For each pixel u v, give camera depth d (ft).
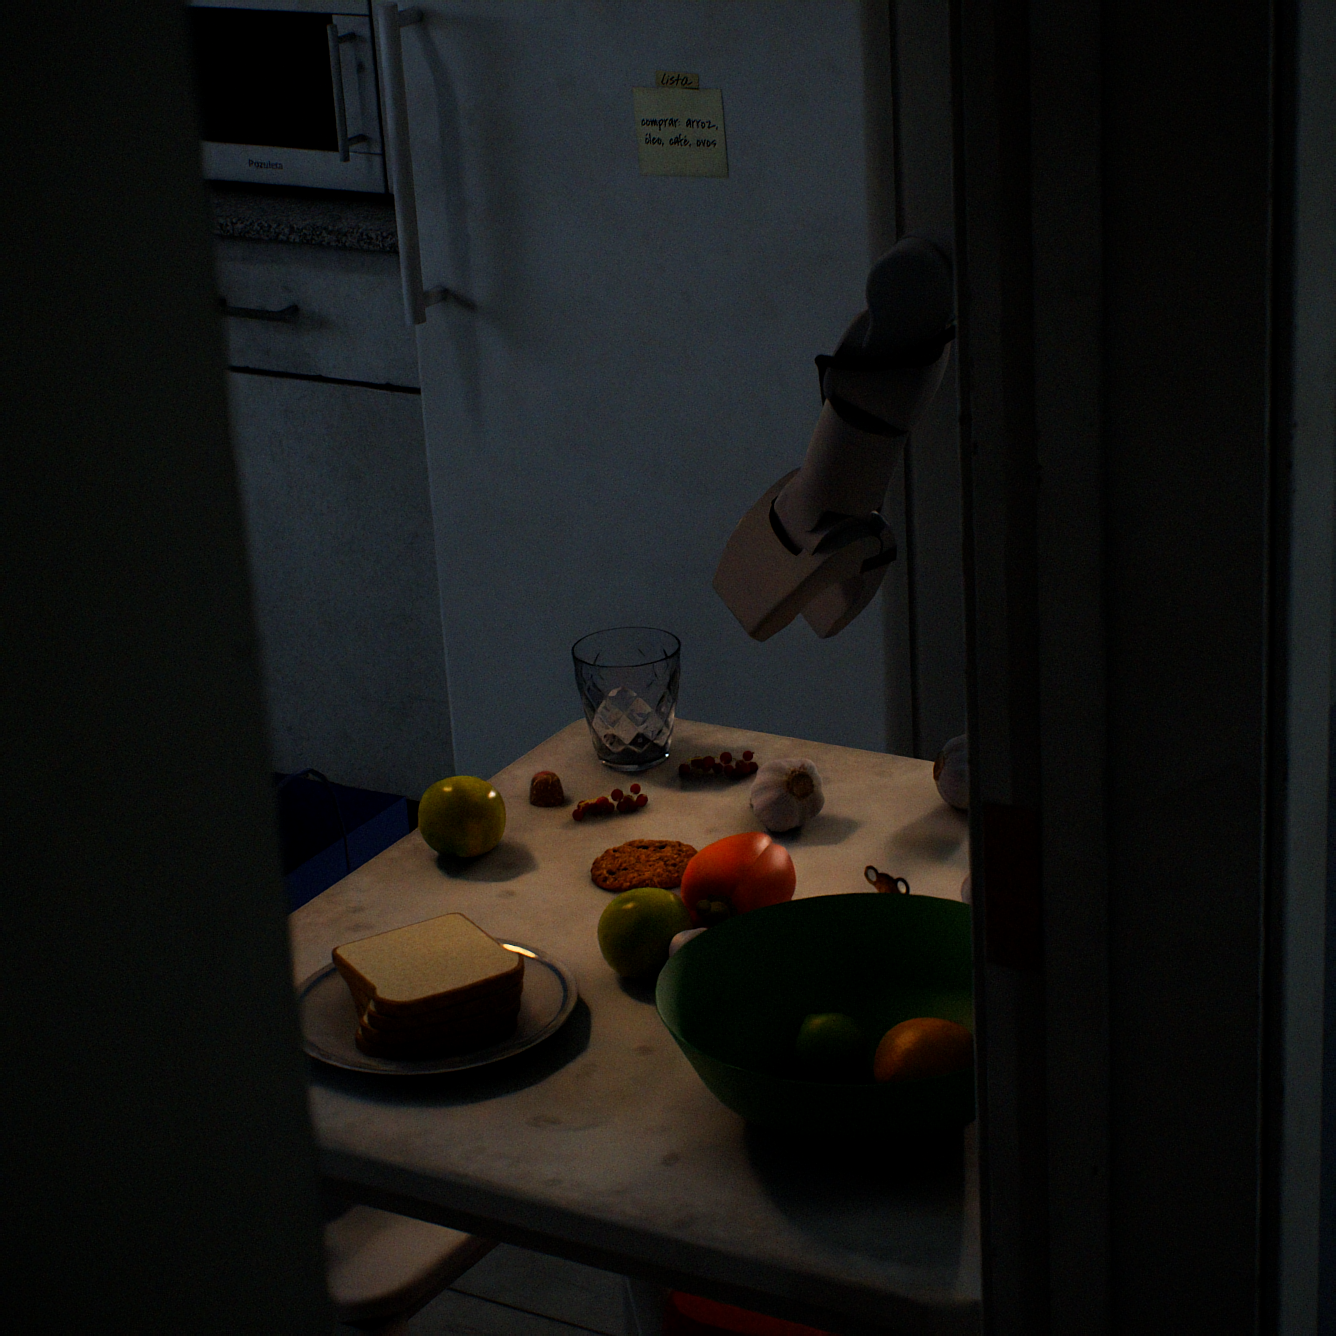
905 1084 6.142
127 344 1.663
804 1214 6.272
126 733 1.708
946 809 8.017
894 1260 6.099
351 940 7.526
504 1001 6.944
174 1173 1.799
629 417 11.067
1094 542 4.958
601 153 10.748
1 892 1.640
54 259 1.606
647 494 11.142
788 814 7.873
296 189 12.765
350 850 8.351
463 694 11.905
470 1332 10.131
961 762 7.924
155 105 1.655
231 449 1.750
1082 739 5.094
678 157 10.593
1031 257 4.873
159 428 1.695
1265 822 5.019
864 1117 6.217
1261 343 4.724
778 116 10.342
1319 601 4.979
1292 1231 5.323
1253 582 4.868
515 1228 6.658
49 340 1.611
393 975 6.960
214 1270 1.845
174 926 1.767
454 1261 7.910
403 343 12.253
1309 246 4.709
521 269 11.088
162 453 1.700
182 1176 1.806
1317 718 5.052
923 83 10.437
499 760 11.925
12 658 1.621
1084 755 5.102
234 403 12.810
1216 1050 5.198
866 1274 6.059
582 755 8.478
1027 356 4.936
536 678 11.694
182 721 1.747
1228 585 4.892
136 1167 1.769
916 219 10.534
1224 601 4.905
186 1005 1.787
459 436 11.488
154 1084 1.772
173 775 1.747
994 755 5.224
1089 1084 5.321
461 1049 6.964
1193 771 5.038
